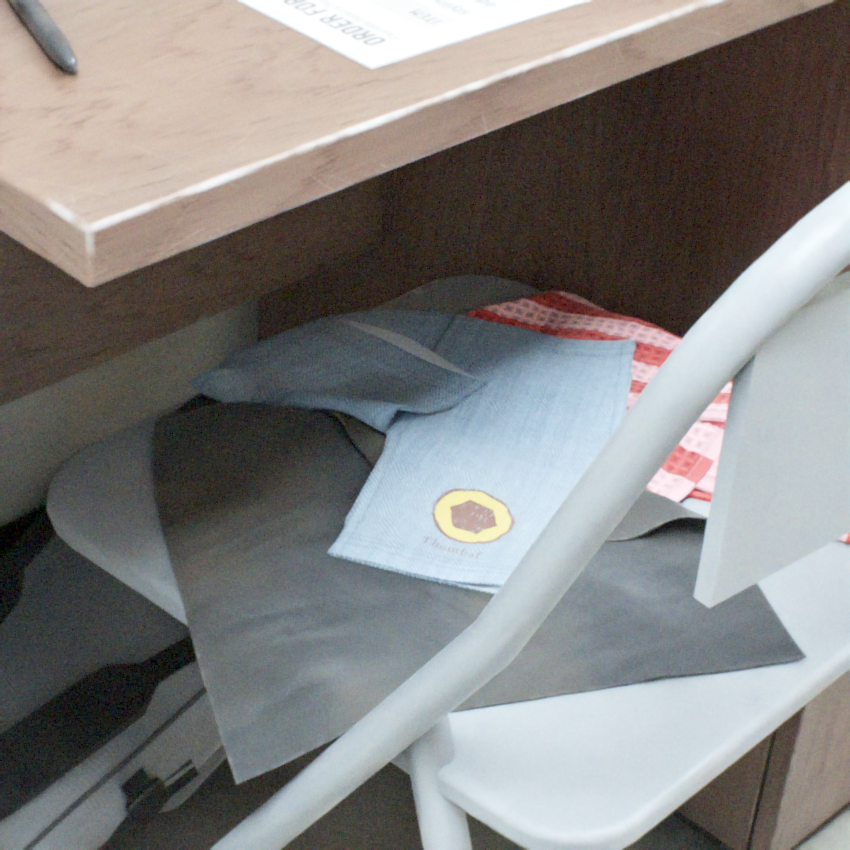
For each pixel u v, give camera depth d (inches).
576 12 35.77
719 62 50.19
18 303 52.13
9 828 56.01
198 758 57.91
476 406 46.02
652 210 53.43
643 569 42.30
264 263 58.14
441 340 48.00
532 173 56.02
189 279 56.25
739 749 38.47
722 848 61.30
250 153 30.53
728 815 59.34
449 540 42.41
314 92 32.38
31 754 55.95
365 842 60.60
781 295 27.93
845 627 41.29
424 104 32.39
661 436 29.31
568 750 37.81
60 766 55.59
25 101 31.47
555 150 55.12
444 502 43.18
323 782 37.82
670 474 44.64
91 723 56.20
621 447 29.82
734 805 59.02
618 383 46.21
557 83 34.54
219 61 33.10
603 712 38.73
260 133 31.09
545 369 47.19
